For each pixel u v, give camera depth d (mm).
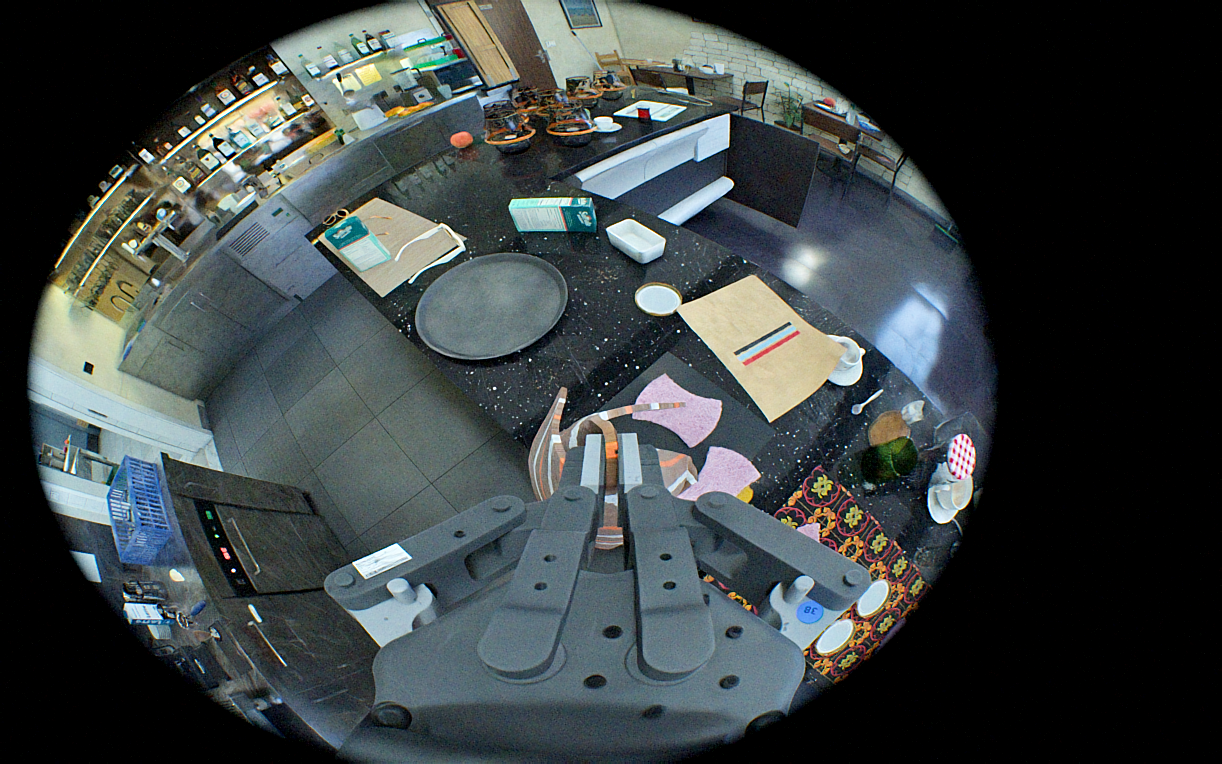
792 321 558
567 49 2011
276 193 1625
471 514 97
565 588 63
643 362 609
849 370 483
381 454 1723
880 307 1314
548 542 77
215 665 501
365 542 1548
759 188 1500
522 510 97
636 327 640
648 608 53
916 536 312
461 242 793
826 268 1503
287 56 1024
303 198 1776
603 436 135
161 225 1410
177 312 1697
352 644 914
